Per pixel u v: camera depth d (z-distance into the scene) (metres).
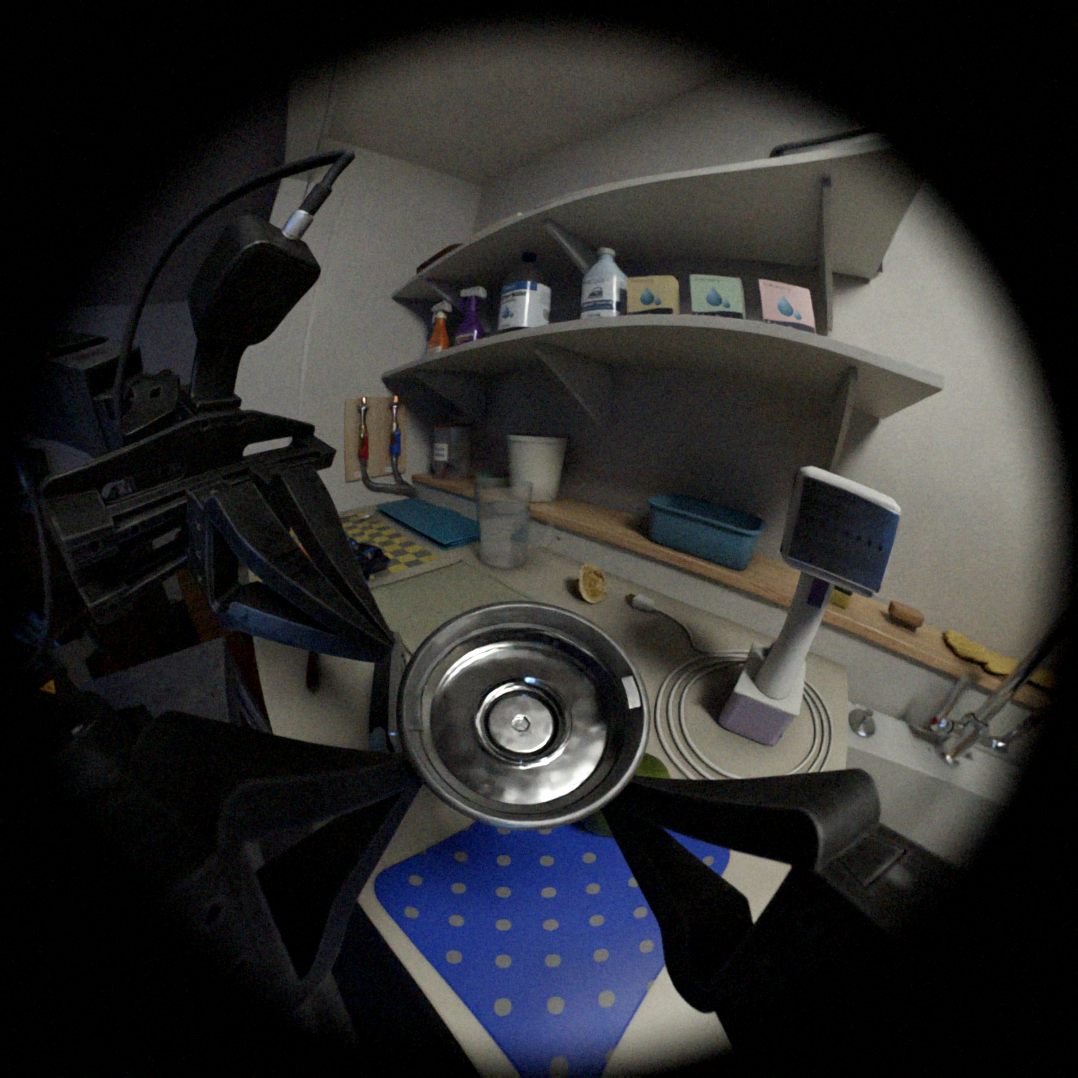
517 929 0.095
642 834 0.055
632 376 0.659
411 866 0.135
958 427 0.161
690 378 0.571
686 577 0.530
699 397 0.572
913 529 0.286
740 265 0.381
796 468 0.470
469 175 0.608
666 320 0.322
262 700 1.080
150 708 0.160
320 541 0.096
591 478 0.807
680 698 0.329
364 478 0.932
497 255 0.565
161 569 0.054
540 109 0.272
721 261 0.406
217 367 0.067
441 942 0.076
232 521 0.063
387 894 0.104
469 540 0.730
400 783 0.061
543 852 0.165
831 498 0.151
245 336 0.071
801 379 0.343
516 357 0.661
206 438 0.071
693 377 0.566
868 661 0.294
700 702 0.320
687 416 0.603
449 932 0.086
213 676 0.283
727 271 0.410
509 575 0.603
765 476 0.521
